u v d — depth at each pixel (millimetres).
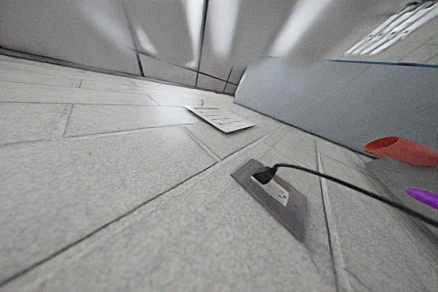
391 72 376
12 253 65
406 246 137
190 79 1185
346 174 276
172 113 342
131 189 113
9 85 236
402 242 141
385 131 429
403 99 377
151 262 75
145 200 107
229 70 1443
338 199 183
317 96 537
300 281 85
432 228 158
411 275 109
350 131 498
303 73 544
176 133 239
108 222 87
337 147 504
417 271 114
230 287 74
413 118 377
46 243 71
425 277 111
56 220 81
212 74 1320
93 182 110
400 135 407
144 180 125
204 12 826
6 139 126
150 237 85
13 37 482
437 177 202
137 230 87
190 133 255
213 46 1067
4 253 64
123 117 241
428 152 218
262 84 712
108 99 309
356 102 455
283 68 597
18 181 95
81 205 92
